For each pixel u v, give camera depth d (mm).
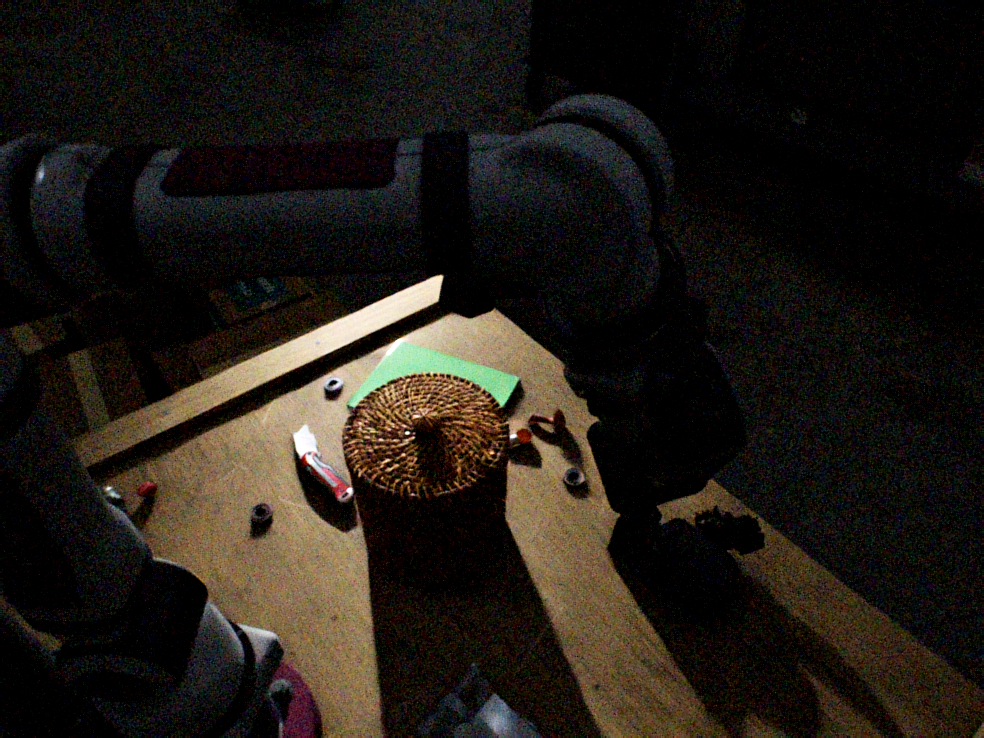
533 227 216
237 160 225
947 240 2716
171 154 231
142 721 466
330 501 899
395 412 749
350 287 2494
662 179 224
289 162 222
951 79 2773
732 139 3437
